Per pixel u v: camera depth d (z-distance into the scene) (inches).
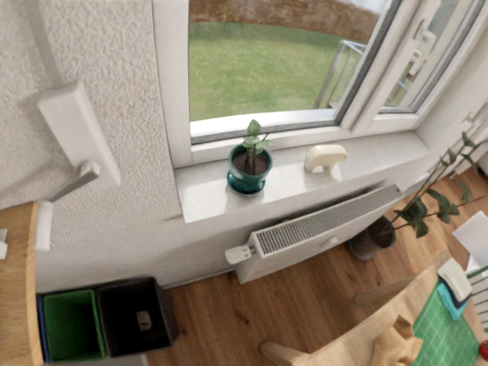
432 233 64.20
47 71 5.63
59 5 4.33
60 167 9.99
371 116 25.74
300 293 48.14
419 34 15.13
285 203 26.79
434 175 78.31
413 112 31.76
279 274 50.42
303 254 39.55
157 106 9.93
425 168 47.69
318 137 26.98
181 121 17.58
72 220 14.16
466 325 18.93
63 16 4.72
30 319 6.88
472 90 22.84
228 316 43.01
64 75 6.51
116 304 32.24
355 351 17.83
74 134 7.76
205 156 22.42
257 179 18.89
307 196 27.70
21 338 5.94
